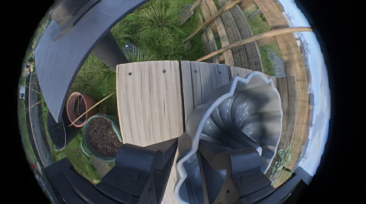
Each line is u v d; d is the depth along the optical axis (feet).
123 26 2.656
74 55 0.310
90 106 2.162
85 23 0.297
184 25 3.106
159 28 2.908
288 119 0.678
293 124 0.577
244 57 1.614
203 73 0.599
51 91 0.268
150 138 0.546
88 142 1.927
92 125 1.993
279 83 0.815
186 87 0.579
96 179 2.518
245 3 1.021
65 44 0.271
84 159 2.397
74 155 2.404
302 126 0.459
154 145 0.231
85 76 2.446
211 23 2.450
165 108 0.557
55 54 0.247
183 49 3.238
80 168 2.442
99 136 2.044
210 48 2.806
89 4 0.245
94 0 0.250
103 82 2.495
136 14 2.707
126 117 0.513
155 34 2.815
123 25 2.666
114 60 1.392
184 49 3.133
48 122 1.315
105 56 1.123
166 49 2.926
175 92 0.566
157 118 0.550
